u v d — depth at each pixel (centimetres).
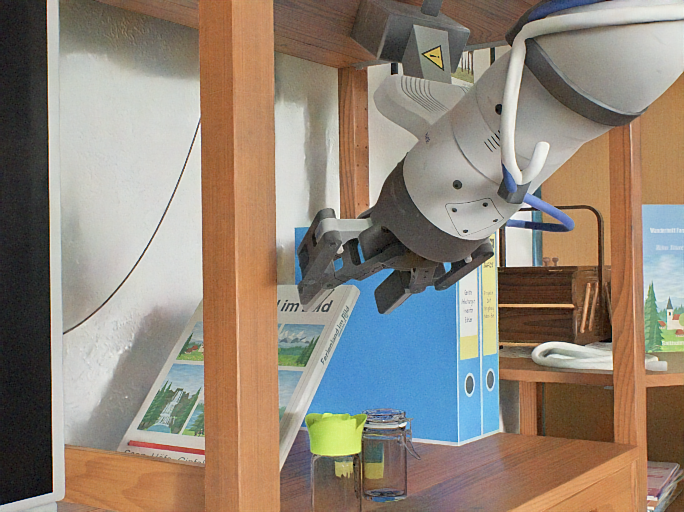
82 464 77.9
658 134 234.1
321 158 178.1
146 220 141.8
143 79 141.7
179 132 147.7
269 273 69.4
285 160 169.3
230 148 66.8
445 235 59.9
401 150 201.7
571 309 175.6
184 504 71.6
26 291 69.0
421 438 140.4
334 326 111.6
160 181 144.2
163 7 124.7
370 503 104.9
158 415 114.9
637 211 138.4
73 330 130.4
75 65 131.4
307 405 107.1
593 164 245.7
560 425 252.3
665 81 46.8
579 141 52.6
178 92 147.7
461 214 58.2
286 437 103.6
